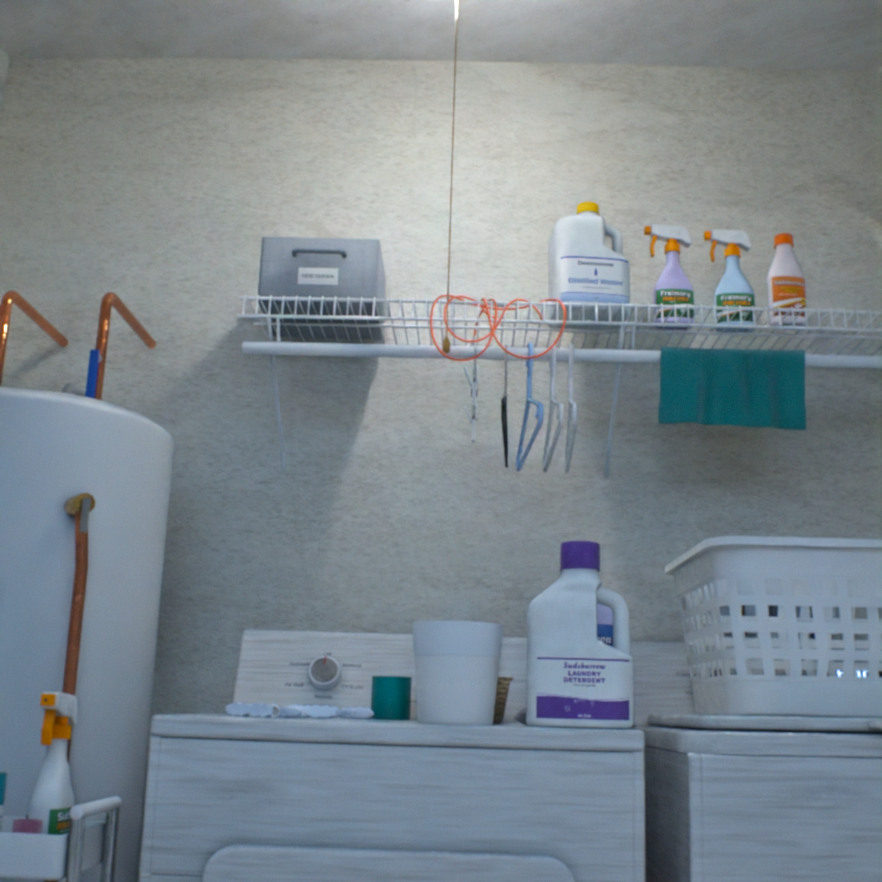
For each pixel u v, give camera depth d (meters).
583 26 2.449
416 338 2.431
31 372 2.427
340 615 2.287
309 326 2.309
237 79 2.597
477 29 2.473
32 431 1.818
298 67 2.602
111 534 1.869
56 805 1.425
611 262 2.195
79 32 2.516
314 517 2.338
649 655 2.084
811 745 1.479
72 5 2.416
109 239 2.502
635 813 1.462
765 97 2.562
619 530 2.320
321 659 2.035
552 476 2.351
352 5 2.399
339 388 2.406
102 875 1.475
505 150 2.539
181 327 2.447
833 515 2.320
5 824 1.517
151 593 1.964
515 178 2.521
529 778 1.476
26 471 1.801
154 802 1.476
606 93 2.571
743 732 1.490
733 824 1.456
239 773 1.483
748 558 1.627
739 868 1.443
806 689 1.602
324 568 2.311
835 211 2.489
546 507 2.335
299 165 2.539
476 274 2.466
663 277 2.264
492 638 1.540
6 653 1.730
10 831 1.515
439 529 2.327
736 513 2.325
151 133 2.566
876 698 1.600
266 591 2.301
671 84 2.574
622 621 1.560
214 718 1.499
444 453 2.367
